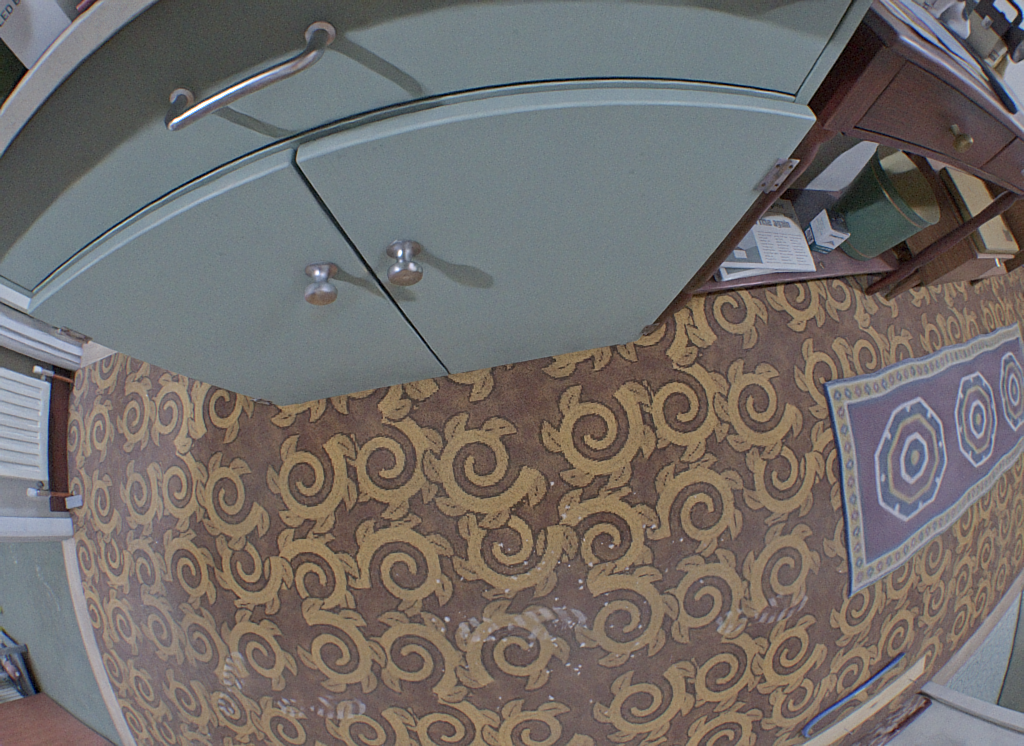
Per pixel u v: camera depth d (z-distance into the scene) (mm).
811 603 734
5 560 669
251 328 410
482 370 889
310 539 799
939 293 943
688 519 804
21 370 646
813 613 727
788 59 182
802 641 709
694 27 168
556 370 888
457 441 853
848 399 853
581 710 698
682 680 707
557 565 787
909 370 869
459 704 705
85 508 788
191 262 261
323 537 801
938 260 664
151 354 389
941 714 416
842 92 218
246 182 208
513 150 247
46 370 745
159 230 210
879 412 842
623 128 238
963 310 928
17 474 531
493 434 856
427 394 878
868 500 785
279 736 653
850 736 591
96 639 663
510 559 792
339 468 839
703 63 197
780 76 200
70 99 86
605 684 714
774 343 898
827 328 907
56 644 612
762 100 220
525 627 754
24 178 100
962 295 944
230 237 253
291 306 388
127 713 590
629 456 840
